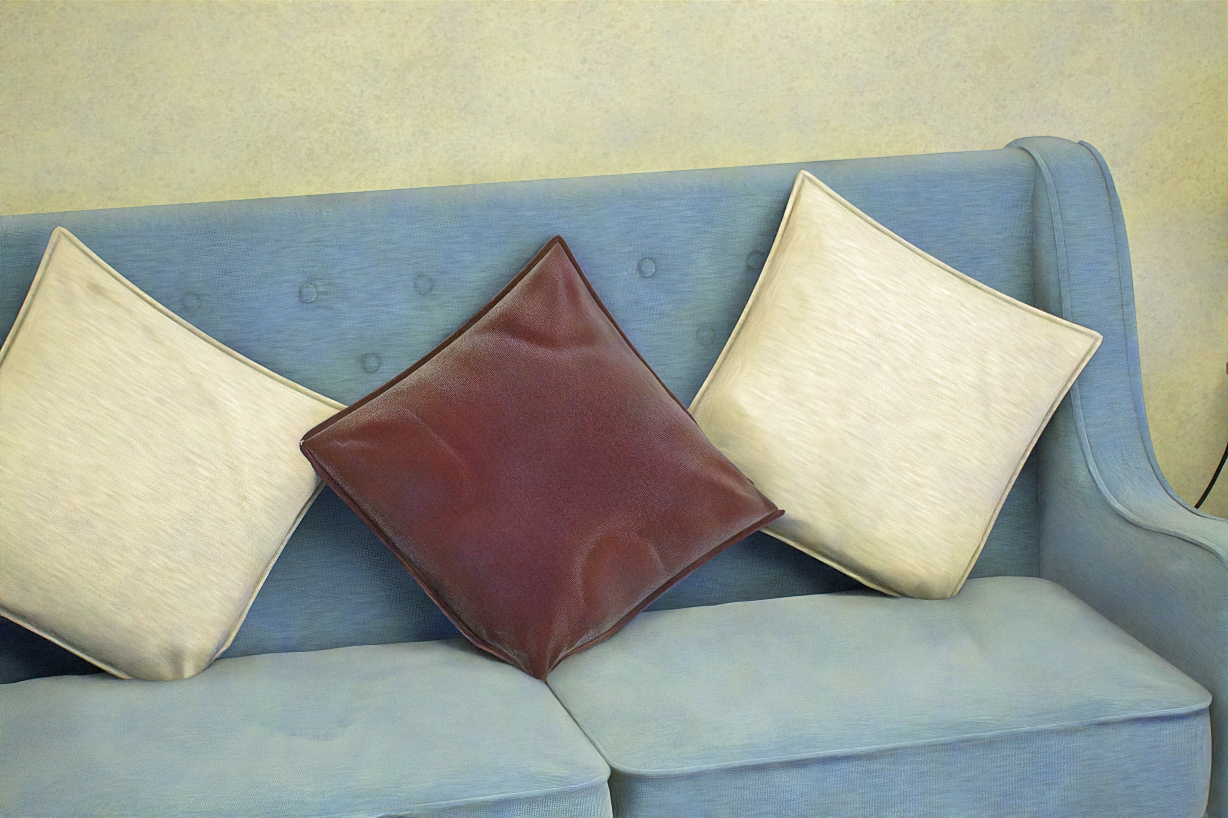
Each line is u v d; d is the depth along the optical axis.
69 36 3.685
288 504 3.399
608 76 3.877
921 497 3.535
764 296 3.572
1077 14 4.029
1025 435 3.596
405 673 3.372
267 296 3.501
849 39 3.952
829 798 3.157
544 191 3.605
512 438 3.385
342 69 3.784
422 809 3.025
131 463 3.311
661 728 3.187
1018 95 4.034
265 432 3.383
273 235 3.500
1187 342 4.187
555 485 3.401
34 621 3.335
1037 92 4.040
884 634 3.471
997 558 3.762
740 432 3.531
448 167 3.850
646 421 3.457
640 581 3.443
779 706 3.229
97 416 3.314
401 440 3.379
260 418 3.390
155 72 3.723
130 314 3.361
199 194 3.773
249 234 3.494
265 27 3.746
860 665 3.373
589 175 3.902
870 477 3.521
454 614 3.415
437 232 3.548
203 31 3.727
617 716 3.236
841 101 3.969
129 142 3.735
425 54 3.808
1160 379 4.190
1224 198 4.150
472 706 3.264
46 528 3.281
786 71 3.939
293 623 3.539
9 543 3.273
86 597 3.306
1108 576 3.556
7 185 3.708
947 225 3.710
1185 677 3.344
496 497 3.378
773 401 3.519
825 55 3.948
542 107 3.864
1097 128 4.075
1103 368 3.677
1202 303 4.179
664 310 3.626
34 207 3.723
